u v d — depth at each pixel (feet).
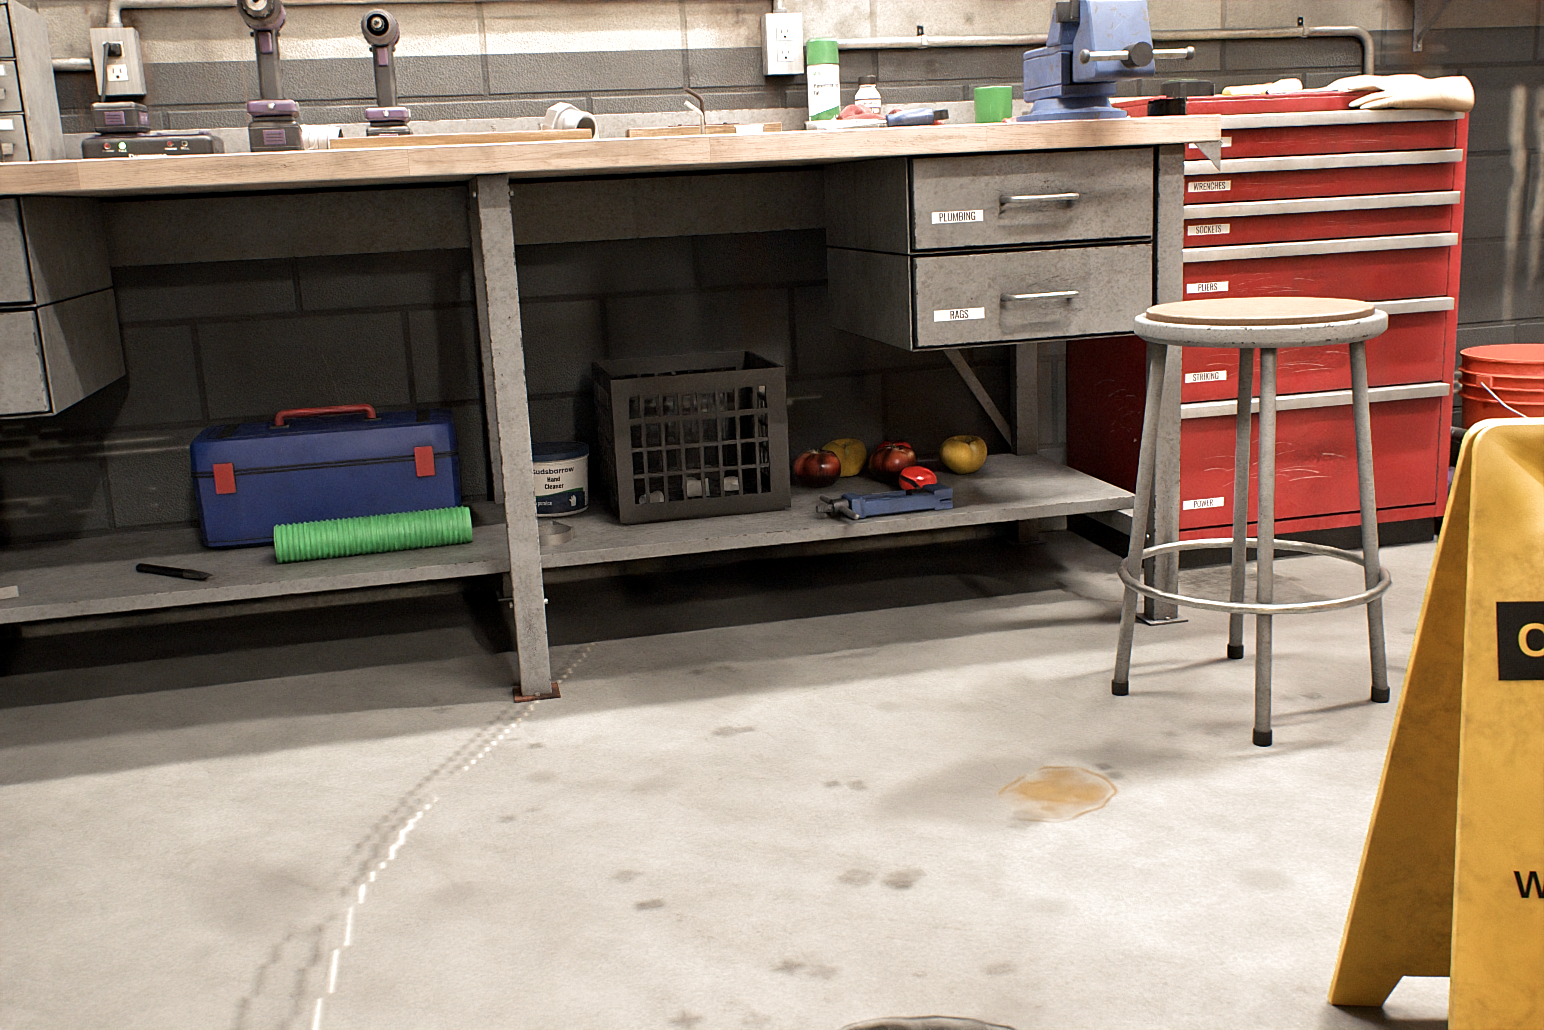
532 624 7.839
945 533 10.857
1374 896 4.462
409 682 8.284
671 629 9.049
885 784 6.572
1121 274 8.169
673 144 7.363
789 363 10.317
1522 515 3.650
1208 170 9.119
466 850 6.107
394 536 8.470
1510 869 3.622
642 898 5.619
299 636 9.278
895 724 7.290
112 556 8.775
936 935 5.240
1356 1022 4.590
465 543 8.661
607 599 9.787
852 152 7.580
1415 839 4.346
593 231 9.596
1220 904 5.363
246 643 9.182
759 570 10.341
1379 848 4.375
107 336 8.339
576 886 5.742
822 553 10.666
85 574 8.363
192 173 6.881
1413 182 9.558
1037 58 8.201
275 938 5.446
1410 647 8.066
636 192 9.608
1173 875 5.599
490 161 7.177
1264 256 9.327
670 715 7.565
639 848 6.048
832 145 7.549
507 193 7.353
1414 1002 4.684
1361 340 6.597
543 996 4.963
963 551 10.596
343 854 6.125
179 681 8.498
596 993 4.966
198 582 8.058
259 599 9.810
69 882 5.987
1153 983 4.864
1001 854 5.841
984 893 5.530
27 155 8.028
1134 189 8.083
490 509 9.594
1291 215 9.405
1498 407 10.600
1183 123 7.965
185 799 6.780
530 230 9.503
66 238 7.622
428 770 6.987
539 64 9.520
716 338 10.160
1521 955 3.611
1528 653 3.634
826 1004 4.833
